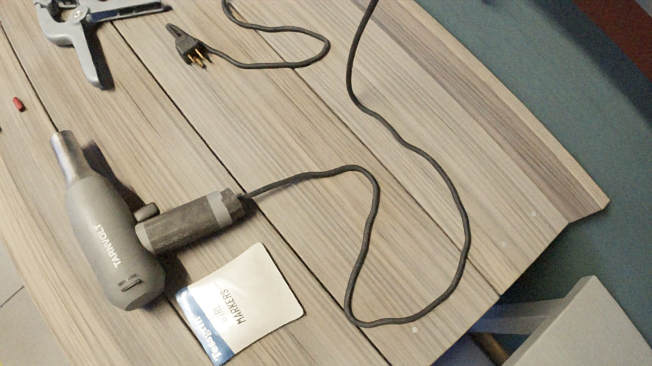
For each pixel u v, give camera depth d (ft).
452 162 1.833
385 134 1.867
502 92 1.634
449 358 3.575
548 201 1.786
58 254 1.719
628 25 1.022
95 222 1.520
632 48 1.058
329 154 1.841
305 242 1.740
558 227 1.755
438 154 1.843
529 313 2.375
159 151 1.846
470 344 3.606
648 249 1.479
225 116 1.889
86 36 1.981
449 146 1.853
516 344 3.447
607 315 1.833
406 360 1.613
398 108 1.901
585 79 1.290
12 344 4.175
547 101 1.511
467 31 1.631
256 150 1.846
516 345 3.462
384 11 1.887
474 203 1.784
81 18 1.911
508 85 1.640
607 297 1.857
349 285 1.672
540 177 1.734
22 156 1.842
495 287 1.691
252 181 1.808
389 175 1.816
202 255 1.725
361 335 1.642
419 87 1.931
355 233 1.750
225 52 1.979
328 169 1.823
